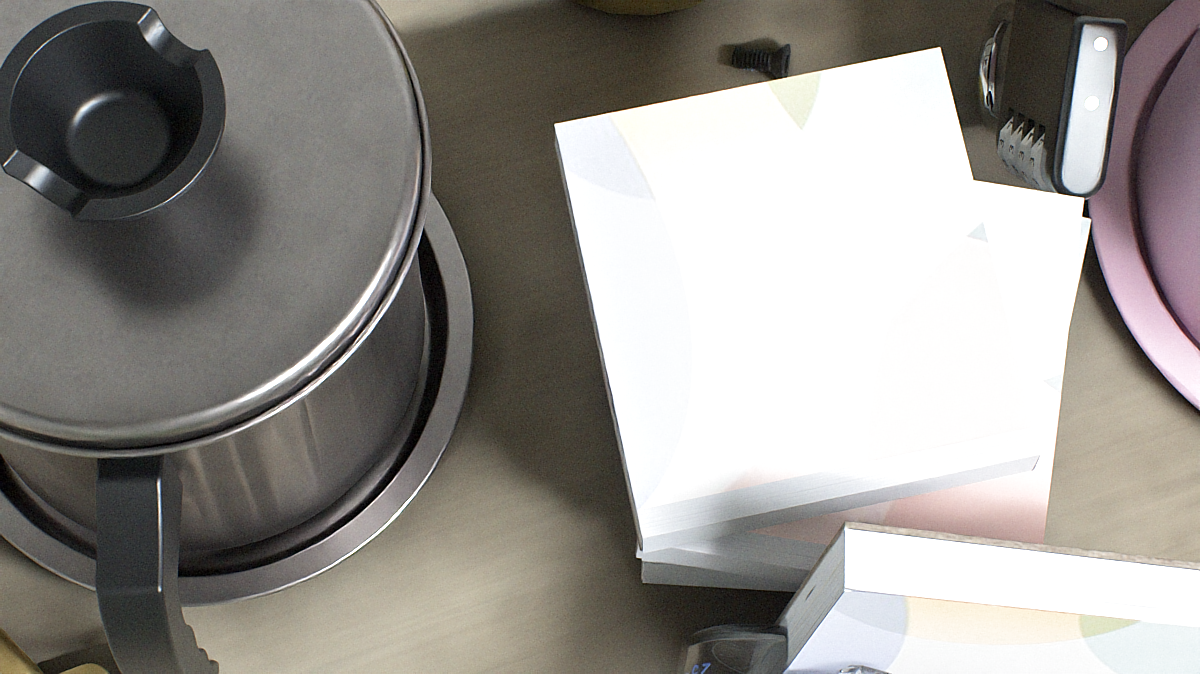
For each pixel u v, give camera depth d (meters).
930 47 0.711
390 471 0.666
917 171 0.603
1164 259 0.672
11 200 0.541
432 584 0.657
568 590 0.658
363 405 0.602
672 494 0.586
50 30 0.523
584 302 0.684
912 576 0.542
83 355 0.530
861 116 0.606
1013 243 0.616
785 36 0.711
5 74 0.520
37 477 0.605
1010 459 0.589
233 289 0.535
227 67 0.552
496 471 0.668
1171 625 0.547
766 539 0.600
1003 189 0.620
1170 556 0.664
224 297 0.535
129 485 0.538
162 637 0.547
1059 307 0.613
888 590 0.539
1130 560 0.552
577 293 0.684
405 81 0.552
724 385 0.591
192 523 0.614
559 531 0.663
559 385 0.676
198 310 0.534
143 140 0.535
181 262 0.538
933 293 0.596
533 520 0.664
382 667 0.650
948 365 0.593
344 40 0.554
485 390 0.675
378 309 0.543
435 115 0.701
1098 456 0.673
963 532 0.601
